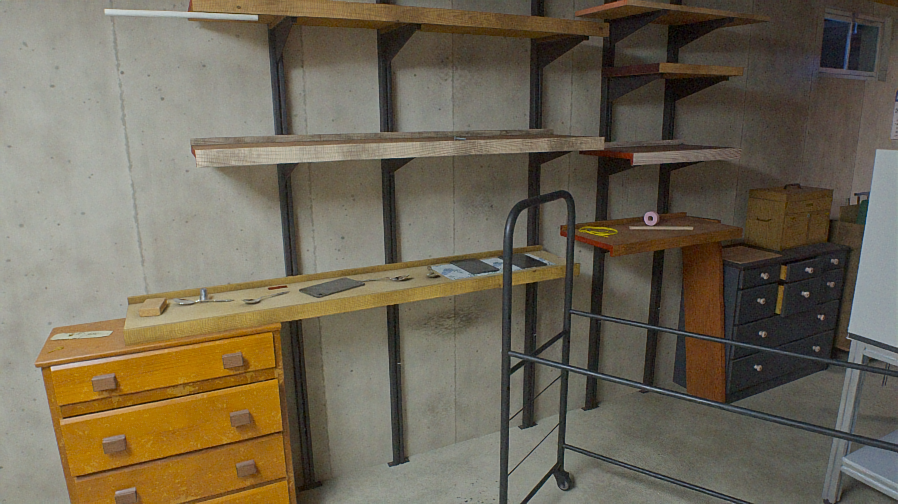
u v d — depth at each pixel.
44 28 1.700
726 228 2.709
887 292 1.933
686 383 3.243
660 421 2.905
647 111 2.837
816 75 3.380
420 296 2.102
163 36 1.852
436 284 2.129
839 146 3.632
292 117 2.093
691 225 2.785
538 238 2.646
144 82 1.856
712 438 2.736
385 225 2.313
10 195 1.752
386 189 2.268
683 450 2.644
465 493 2.368
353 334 2.383
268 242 2.150
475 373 2.703
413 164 2.343
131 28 1.806
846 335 3.399
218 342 1.797
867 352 2.030
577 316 2.912
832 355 3.648
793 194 3.091
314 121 2.131
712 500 2.286
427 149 1.927
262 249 2.145
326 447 2.437
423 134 2.269
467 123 2.412
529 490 2.382
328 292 2.018
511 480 2.451
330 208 2.229
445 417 2.680
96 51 1.776
